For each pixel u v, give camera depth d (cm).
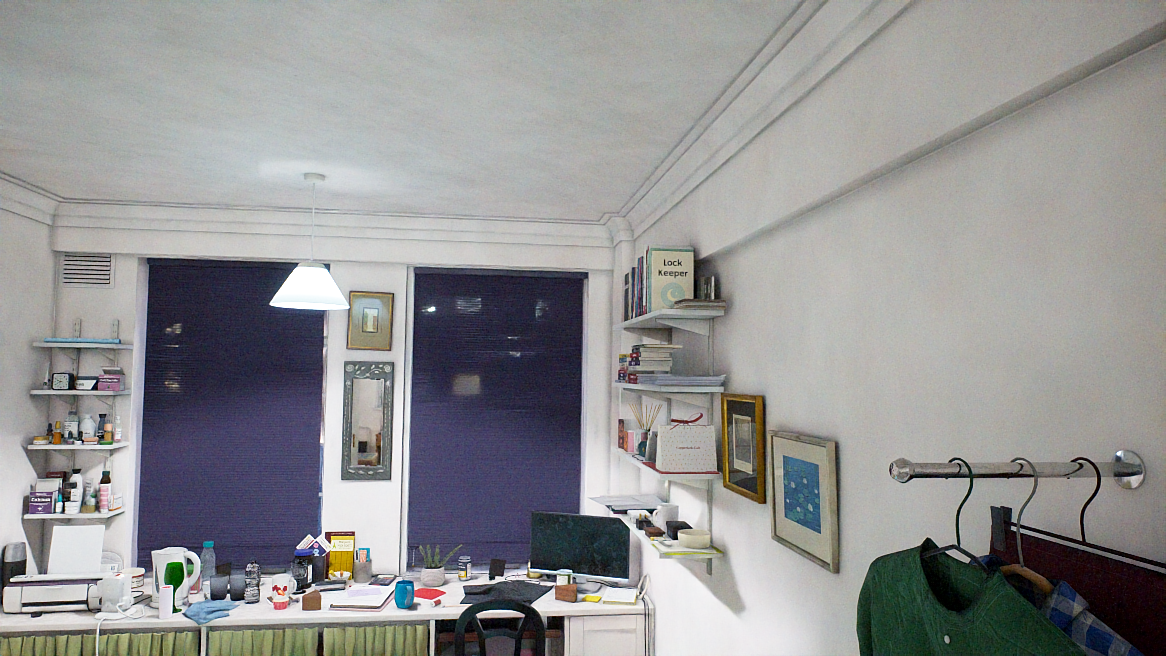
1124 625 86.7
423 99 221.9
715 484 259.4
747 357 231.0
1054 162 108.4
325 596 350.0
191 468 379.3
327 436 385.2
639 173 299.9
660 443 253.6
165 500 376.8
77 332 370.3
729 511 244.4
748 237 225.0
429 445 395.4
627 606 341.8
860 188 163.9
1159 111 91.7
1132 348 94.7
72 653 307.2
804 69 179.6
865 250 161.3
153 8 168.1
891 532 148.8
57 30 179.8
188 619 315.4
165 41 185.0
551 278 408.3
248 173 308.7
